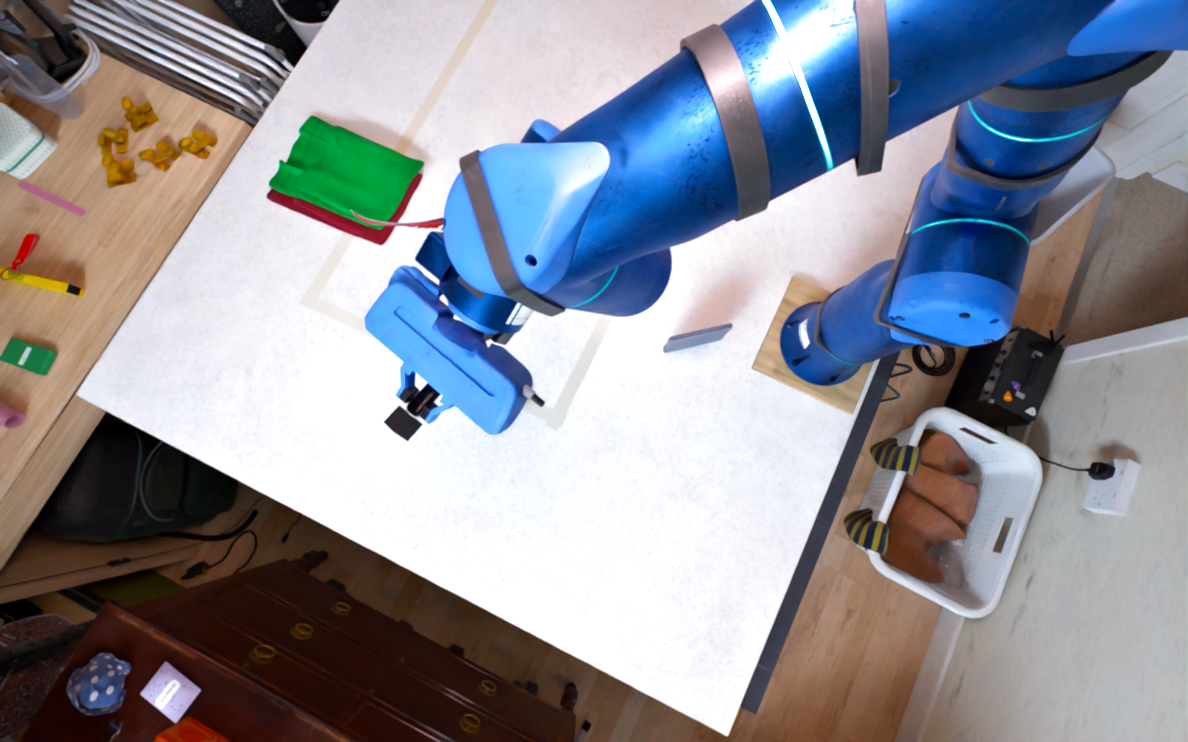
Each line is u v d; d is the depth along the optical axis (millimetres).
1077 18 232
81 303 1124
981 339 572
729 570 892
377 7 1072
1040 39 239
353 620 1401
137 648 986
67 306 1123
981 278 529
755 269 985
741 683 862
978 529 1661
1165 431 1333
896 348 709
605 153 303
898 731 1684
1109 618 1252
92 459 1350
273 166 1009
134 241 1149
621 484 915
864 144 276
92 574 1383
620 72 1053
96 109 1202
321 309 962
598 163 303
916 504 1686
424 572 886
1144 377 1458
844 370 878
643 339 959
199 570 1721
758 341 961
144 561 1539
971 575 1604
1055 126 393
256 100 1209
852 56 248
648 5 1080
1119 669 1182
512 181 321
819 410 941
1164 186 2027
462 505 906
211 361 943
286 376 940
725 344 960
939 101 263
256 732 964
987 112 416
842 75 252
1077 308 1939
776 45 258
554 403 937
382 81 1043
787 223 1001
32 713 1296
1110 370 1575
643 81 304
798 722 1690
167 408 928
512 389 529
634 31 1069
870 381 951
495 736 1209
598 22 1072
